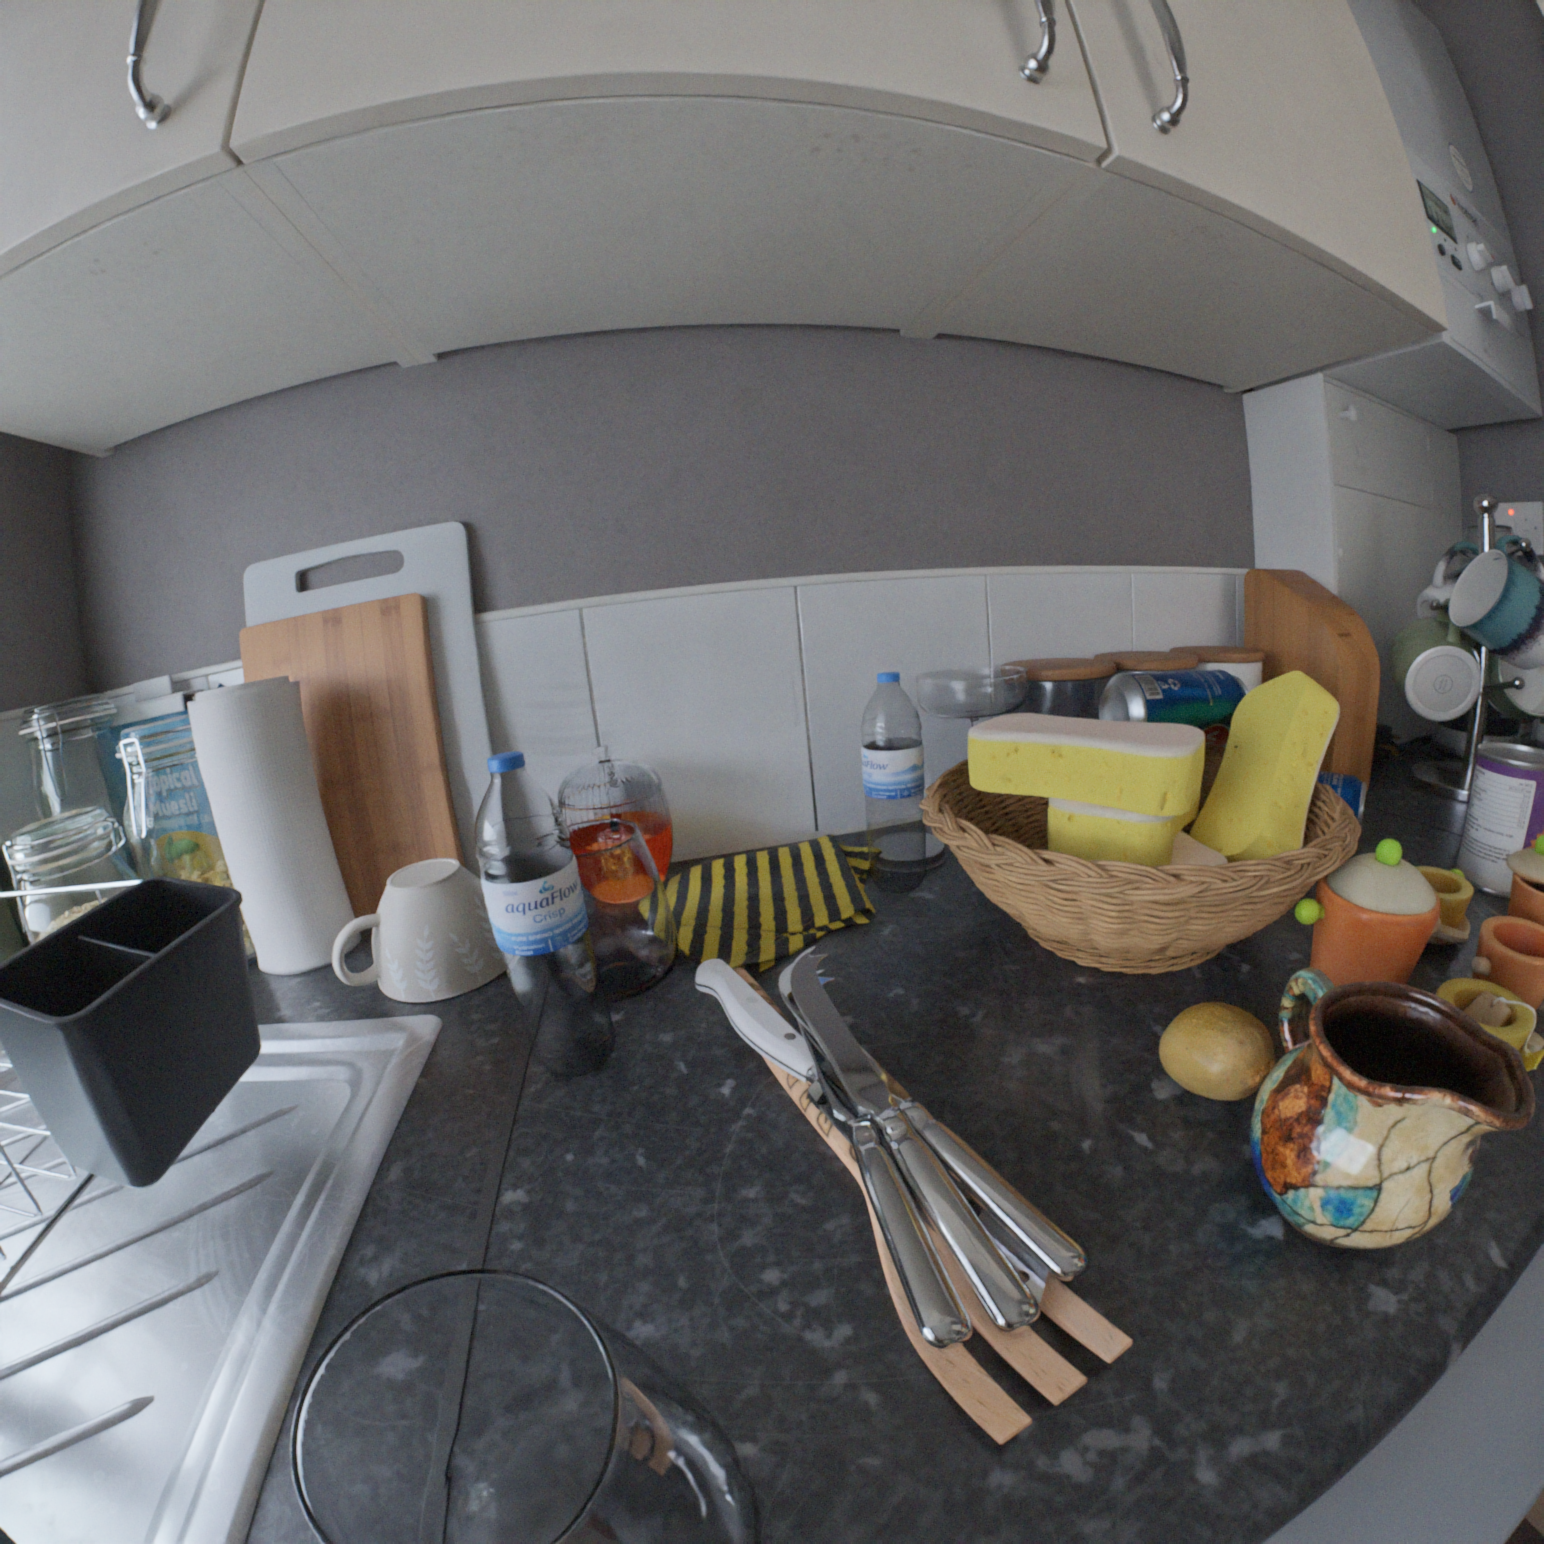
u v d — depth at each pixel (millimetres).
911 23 207
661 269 384
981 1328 146
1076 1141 224
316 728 454
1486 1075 114
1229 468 678
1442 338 379
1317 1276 131
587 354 486
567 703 543
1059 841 355
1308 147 277
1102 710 461
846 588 583
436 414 463
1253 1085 202
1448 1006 143
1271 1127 159
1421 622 517
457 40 161
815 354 535
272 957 377
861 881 510
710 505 544
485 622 510
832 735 610
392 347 402
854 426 559
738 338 515
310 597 455
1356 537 600
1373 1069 175
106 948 174
